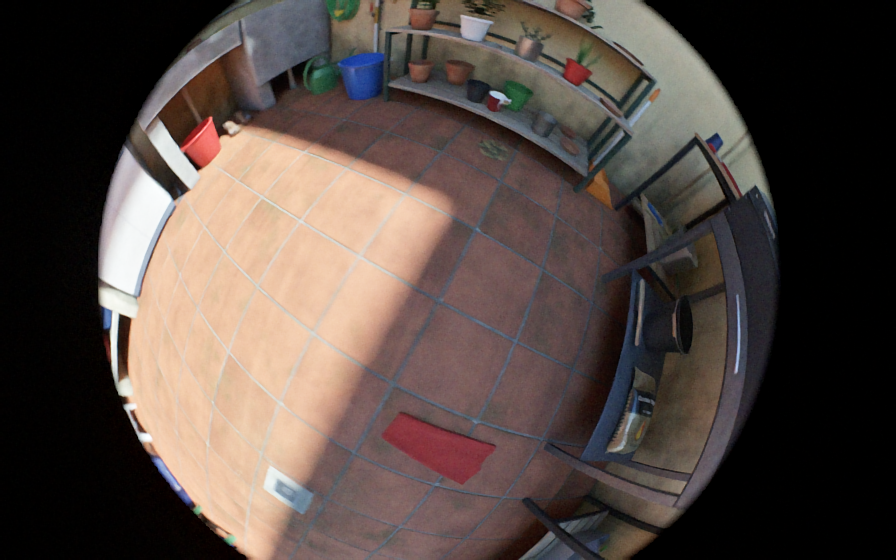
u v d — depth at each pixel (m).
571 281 0.810
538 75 0.779
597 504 0.384
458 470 0.536
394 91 1.051
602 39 0.293
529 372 0.678
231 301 0.579
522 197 0.895
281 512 0.313
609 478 0.257
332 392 0.570
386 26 0.720
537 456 0.579
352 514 0.407
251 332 0.568
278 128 0.855
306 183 0.766
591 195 1.009
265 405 0.501
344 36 0.807
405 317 0.677
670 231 0.793
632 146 0.790
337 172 0.800
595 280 0.838
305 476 0.436
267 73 0.645
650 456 0.364
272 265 0.651
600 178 0.945
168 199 0.498
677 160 0.481
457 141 0.948
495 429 0.603
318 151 0.825
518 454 0.578
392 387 0.609
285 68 0.738
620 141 0.589
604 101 0.509
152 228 0.419
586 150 0.940
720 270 0.389
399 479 0.503
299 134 0.851
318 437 0.509
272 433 0.470
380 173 0.824
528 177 0.944
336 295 0.665
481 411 0.621
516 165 0.957
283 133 0.846
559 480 0.540
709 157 0.243
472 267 0.759
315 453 0.484
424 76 0.850
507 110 0.909
